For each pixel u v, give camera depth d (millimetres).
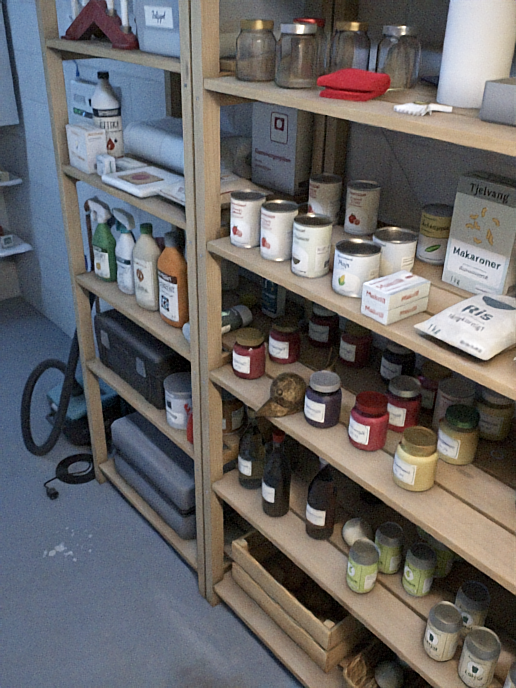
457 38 1041
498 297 1122
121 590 2118
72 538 2308
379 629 1426
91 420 2409
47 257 3489
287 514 1725
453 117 997
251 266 1380
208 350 1620
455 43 1046
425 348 1080
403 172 1539
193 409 1767
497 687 1314
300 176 1722
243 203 1404
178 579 2160
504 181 1177
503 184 1160
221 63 1429
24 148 3286
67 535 2319
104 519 2390
